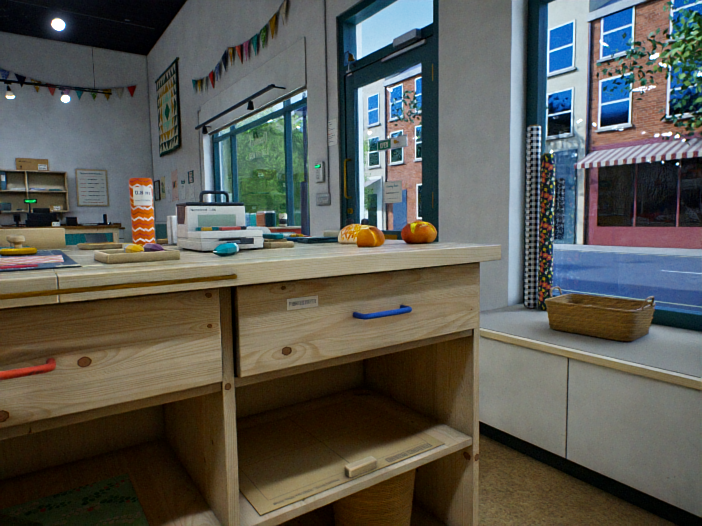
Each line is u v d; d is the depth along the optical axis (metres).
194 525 0.931
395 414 1.437
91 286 0.692
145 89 9.238
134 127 9.171
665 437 1.494
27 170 8.043
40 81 8.258
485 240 2.702
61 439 1.173
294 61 4.376
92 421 1.209
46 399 0.704
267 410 1.484
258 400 1.465
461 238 2.850
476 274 1.217
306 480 1.076
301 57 4.266
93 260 0.938
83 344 0.726
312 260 0.912
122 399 0.762
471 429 1.281
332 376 1.613
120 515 0.964
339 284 0.982
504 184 2.571
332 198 4.012
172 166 8.184
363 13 3.606
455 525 1.355
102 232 7.074
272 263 0.865
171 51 7.773
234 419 0.891
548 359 1.817
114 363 0.752
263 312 0.891
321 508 1.472
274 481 1.074
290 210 5.007
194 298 0.817
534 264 2.466
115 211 9.080
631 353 1.674
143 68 9.194
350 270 0.963
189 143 7.281
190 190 7.388
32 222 6.786
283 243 1.233
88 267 0.793
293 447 1.233
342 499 1.239
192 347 0.820
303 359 0.946
